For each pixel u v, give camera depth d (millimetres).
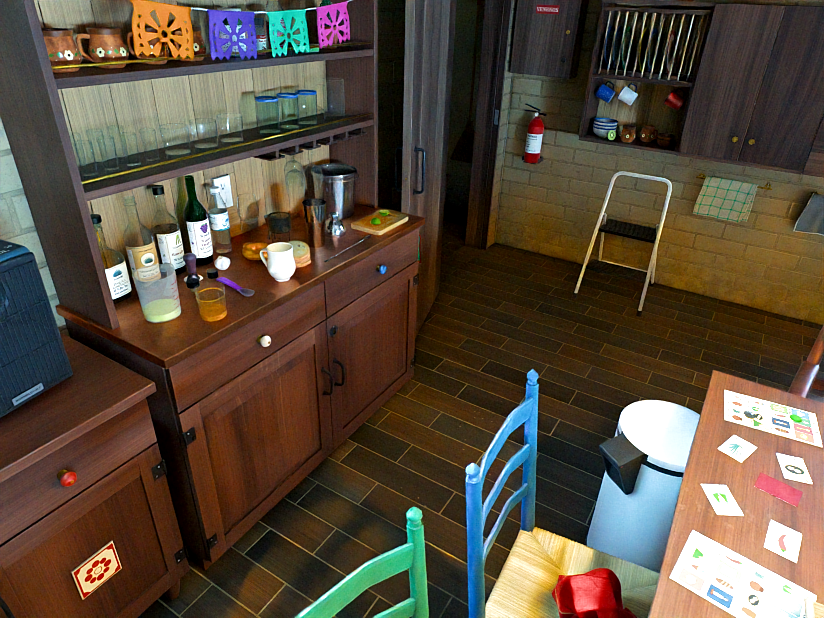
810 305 3536
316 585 1889
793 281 3530
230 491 1821
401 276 2388
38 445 1230
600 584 1309
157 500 1585
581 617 1269
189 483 1679
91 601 1497
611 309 3642
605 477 1874
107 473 1415
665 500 1680
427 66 2555
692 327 3472
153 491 1563
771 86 2951
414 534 988
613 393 2864
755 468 1376
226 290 1758
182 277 1826
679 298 3808
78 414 1322
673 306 3705
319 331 1990
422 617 1074
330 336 2056
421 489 2269
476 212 4339
